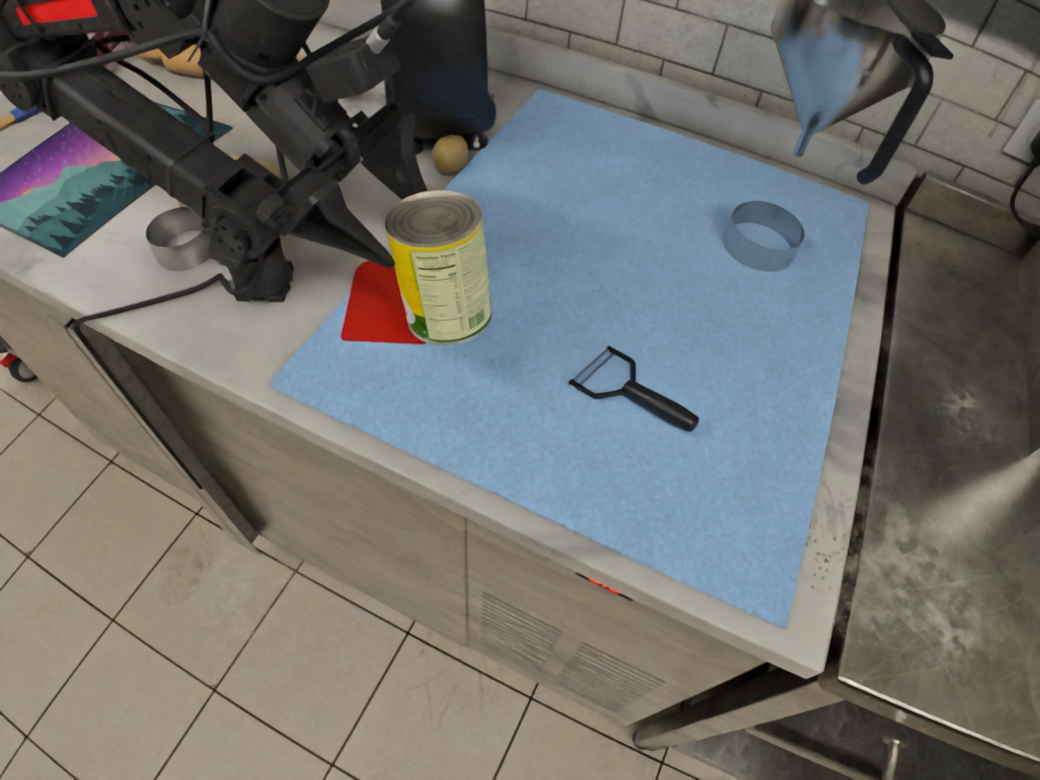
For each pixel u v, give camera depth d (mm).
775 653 478
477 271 478
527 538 523
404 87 696
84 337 644
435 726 1214
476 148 816
